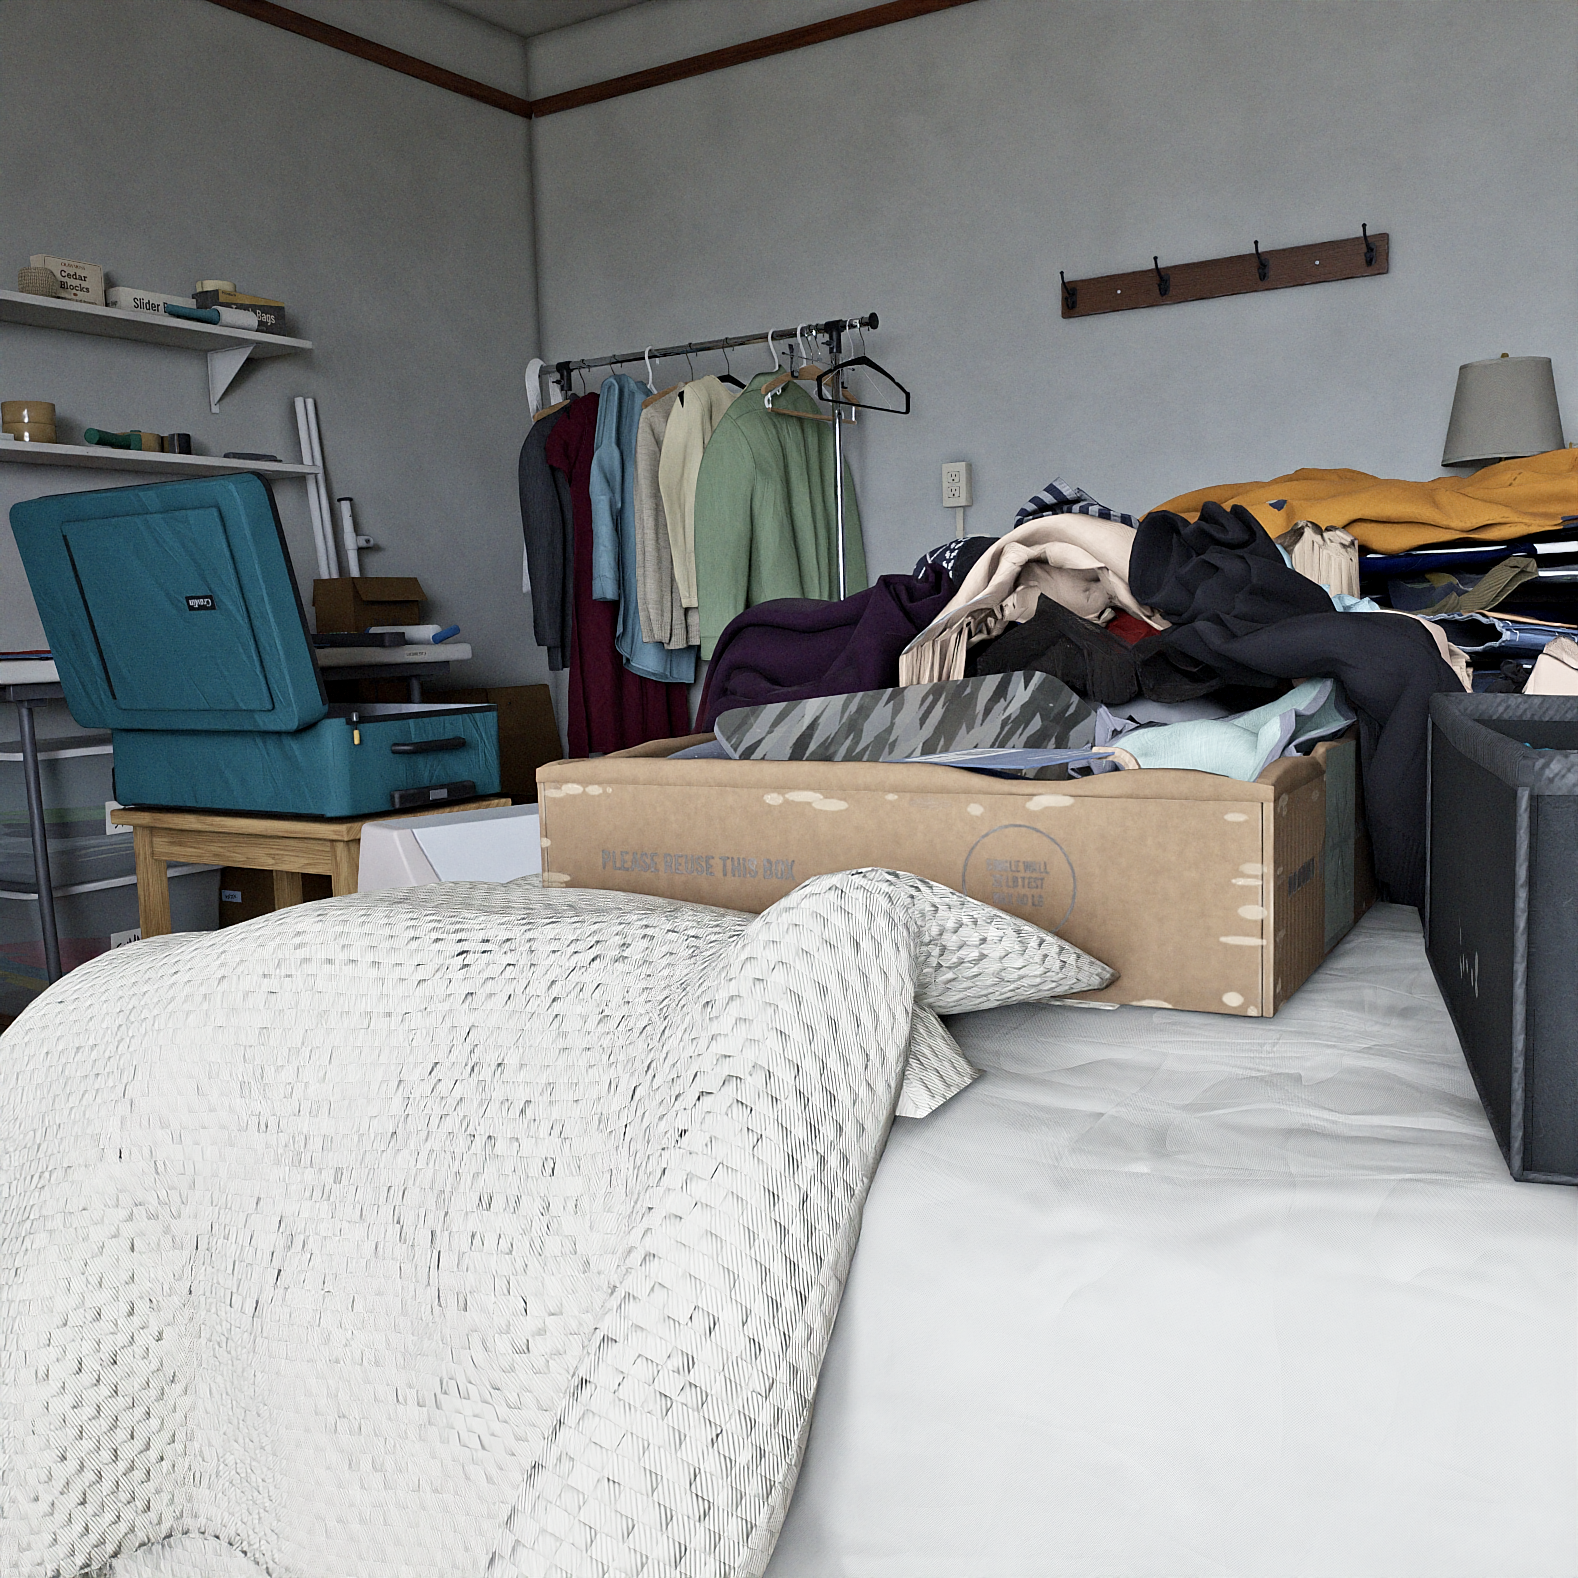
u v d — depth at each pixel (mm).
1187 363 3862
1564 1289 362
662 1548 398
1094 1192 436
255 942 576
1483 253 3480
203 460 3682
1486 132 3451
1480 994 474
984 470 4187
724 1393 410
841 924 470
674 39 4572
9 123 3487
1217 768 700
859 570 4359
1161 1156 452
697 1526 401
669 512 4031
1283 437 3757
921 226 4210
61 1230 571
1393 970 659
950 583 824
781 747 709
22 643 3550
